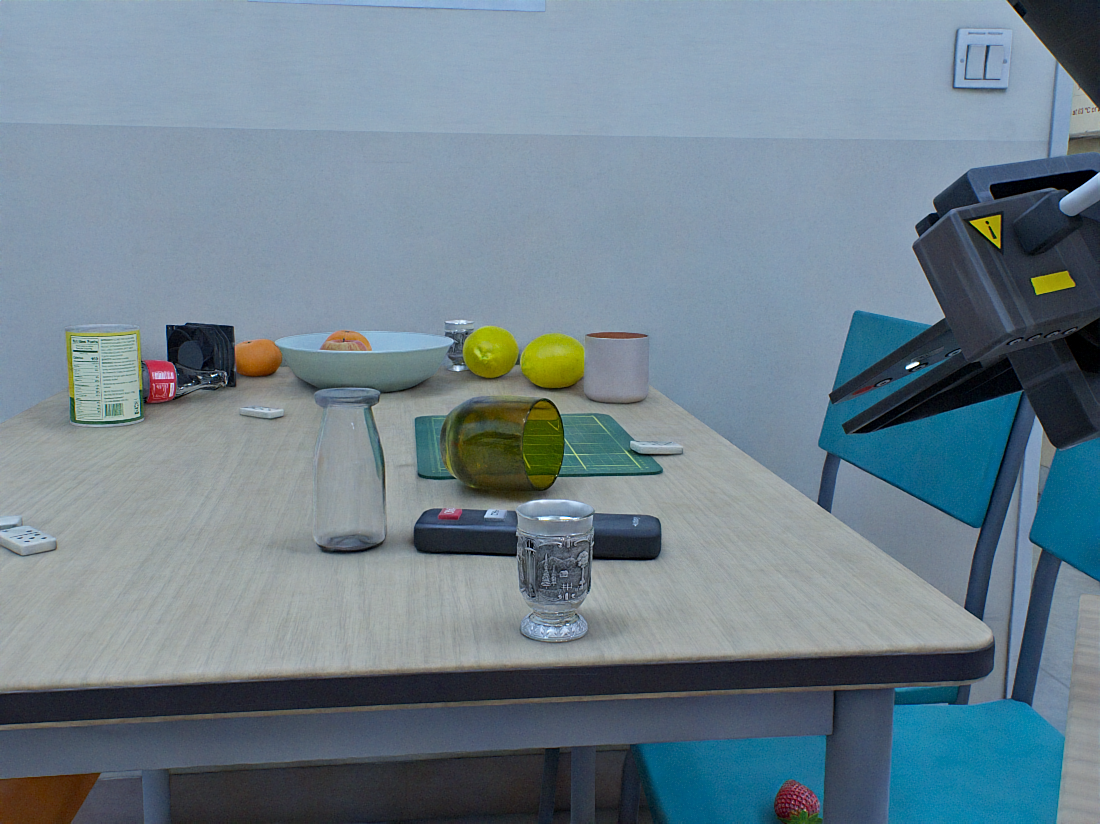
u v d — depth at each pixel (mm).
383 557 779
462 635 638
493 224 1723
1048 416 392
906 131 1778
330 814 1844
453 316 1738
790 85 1744
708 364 1801
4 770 631
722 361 1803
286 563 764
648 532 773
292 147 1668
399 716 654
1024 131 1801
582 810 1794
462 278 1731
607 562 772
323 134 1671
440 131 1691
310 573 744
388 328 1729
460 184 1707
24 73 1608
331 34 1649
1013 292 336
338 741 652
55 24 1603
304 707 593
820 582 735
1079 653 517
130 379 1236
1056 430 391
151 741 638
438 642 628
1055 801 1059
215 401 1391
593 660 610
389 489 966
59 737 631
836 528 860
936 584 1913
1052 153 1805
